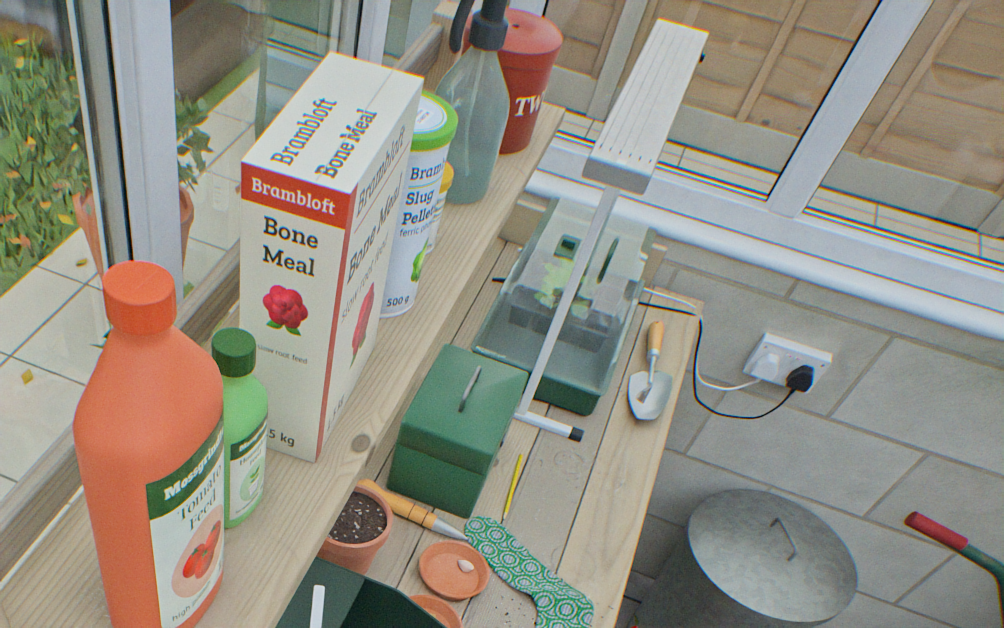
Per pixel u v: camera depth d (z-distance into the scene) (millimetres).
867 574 2166
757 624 1884
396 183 610
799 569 1880
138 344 393
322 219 507
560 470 1446
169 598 519
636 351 1654
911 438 1852
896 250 1635
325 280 539
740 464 2066
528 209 1752
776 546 1904
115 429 407
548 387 1505
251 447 573
